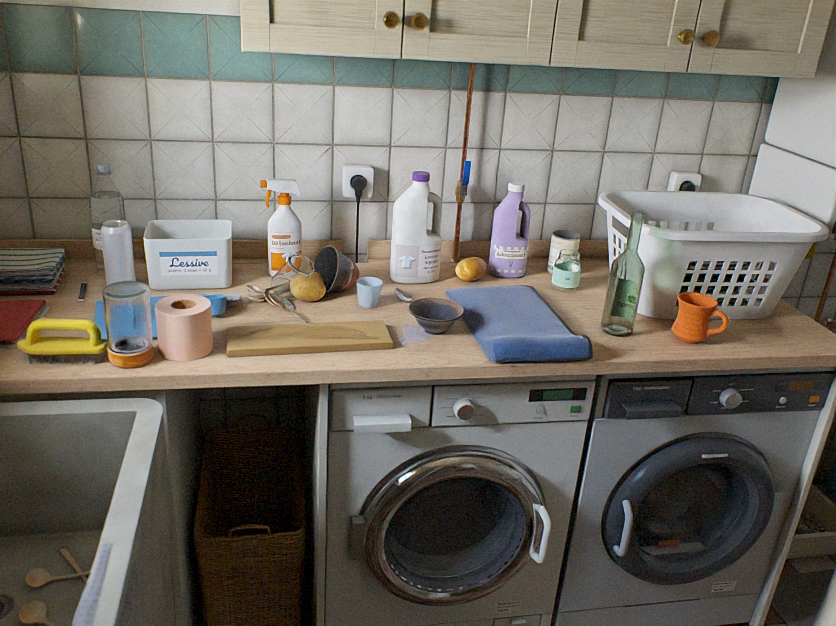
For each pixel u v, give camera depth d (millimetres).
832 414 1826
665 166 2158
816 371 1791
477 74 1955
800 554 2403
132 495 1175
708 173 2191
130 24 1763
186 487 1820
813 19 1722
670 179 2161
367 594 1829
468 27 1600
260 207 1996
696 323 1690
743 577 2047
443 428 1668
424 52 1598
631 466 1823
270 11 1519
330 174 1994
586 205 2164
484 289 1874
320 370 1498
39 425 1373
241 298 1742
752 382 1764
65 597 1332
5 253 1792
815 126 1936
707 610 2079
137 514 1136
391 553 1757
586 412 1713
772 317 1890
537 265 2126
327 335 1598
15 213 1891
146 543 1199
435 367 1542
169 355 1490
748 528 1920
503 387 1645
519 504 1751
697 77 2065
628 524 1769
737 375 1754
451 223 2112
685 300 1736
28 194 1879
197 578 2043
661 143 2126
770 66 1750
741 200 2038
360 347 1578
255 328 1606
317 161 1973
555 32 1629
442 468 1660
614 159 2120
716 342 1733
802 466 1915
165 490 1418
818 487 2772
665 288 1783
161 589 1349
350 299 1824
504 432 1703
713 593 2052
